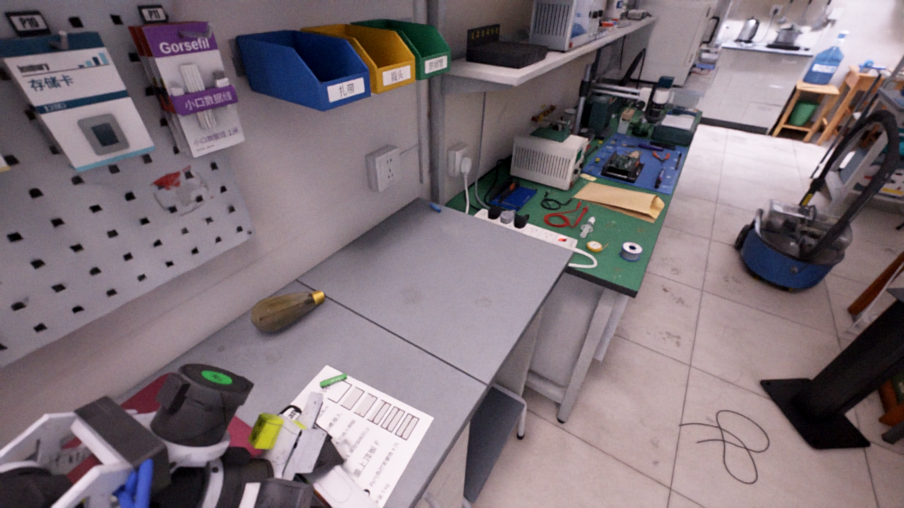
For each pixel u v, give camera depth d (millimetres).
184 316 633
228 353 653
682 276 2180
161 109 485
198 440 309
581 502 1244
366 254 884
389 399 592
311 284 798
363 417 567
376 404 584
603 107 1683
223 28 533
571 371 1328
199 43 452
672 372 1656
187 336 650
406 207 1059
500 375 1315
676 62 2170
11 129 384
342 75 595
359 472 506
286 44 603
